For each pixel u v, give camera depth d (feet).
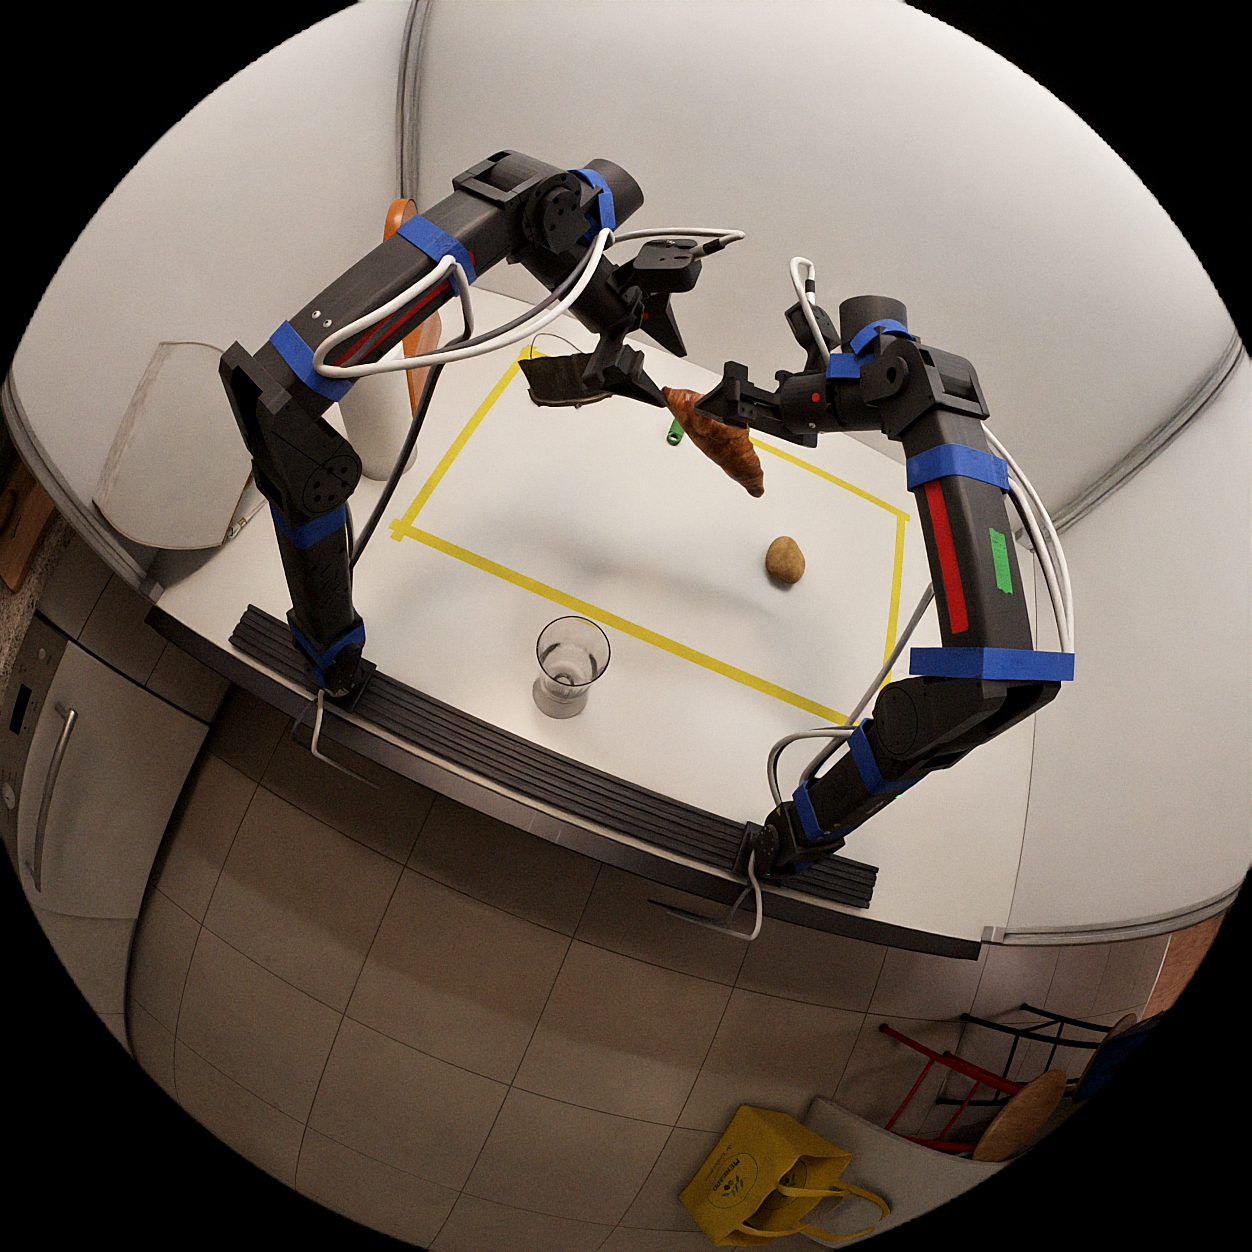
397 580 2.442
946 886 2.354
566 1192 3.061
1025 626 1.044
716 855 2.189
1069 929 1.803
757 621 2.724
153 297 1.473
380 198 2.573
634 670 2.501
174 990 3.033
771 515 3.005
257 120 1.312
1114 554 2.566
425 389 1.421
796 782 2.437
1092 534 2.820
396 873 4.078
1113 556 2.572
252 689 2.113
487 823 4.406
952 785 2.582
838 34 1.327
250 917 3.600
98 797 2.435
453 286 1.084
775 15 1.337
